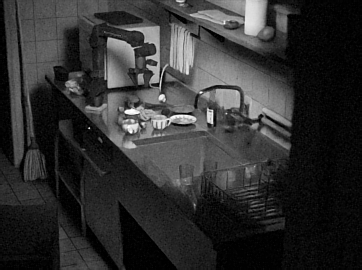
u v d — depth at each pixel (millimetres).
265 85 3658
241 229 2998
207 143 4016
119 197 3915
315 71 1939
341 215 2078
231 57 3938
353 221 2101
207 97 4259
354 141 2017
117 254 4179
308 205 2052
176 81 4563
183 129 4035
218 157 3915
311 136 1995
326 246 2082
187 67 4112
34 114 5655
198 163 4075
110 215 4204
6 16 5337
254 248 3983
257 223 3047
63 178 5008
